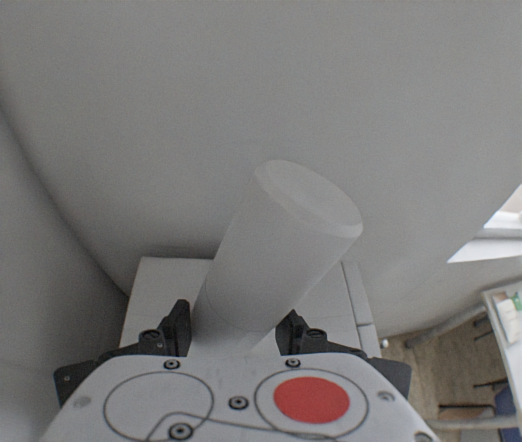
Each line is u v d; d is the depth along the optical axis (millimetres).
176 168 281
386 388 53
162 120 229
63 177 270
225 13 151
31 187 252
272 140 258
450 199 341
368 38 167
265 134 252
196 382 57
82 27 135
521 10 98
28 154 229
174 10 144
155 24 151
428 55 170
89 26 136
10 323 194
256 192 85
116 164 266
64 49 145
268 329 121
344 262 371
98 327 434
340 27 161
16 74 145
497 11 109
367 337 290
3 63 129
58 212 323
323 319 303
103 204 319
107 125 223
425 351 1261
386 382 57
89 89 186
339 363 69
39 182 269
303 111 231
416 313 935
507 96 183
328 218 78
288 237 80
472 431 772
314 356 75
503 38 129
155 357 69
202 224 367
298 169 106
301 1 144
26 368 202
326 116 235
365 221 378
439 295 766
